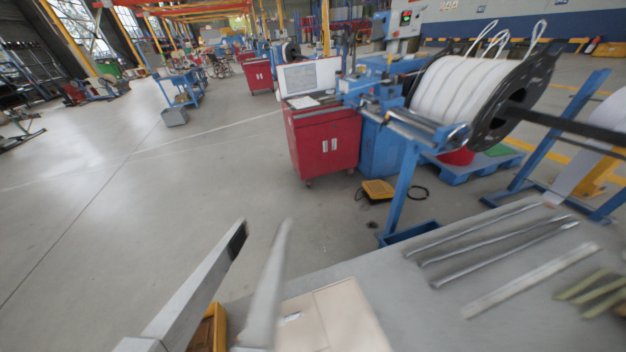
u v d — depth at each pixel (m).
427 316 0.476
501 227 0.646
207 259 0.136
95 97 7.256
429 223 1.322
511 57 4.573
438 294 0.511
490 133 1.079
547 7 6.172
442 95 1.168
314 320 0.490
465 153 1.862
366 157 2.022
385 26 1.438
